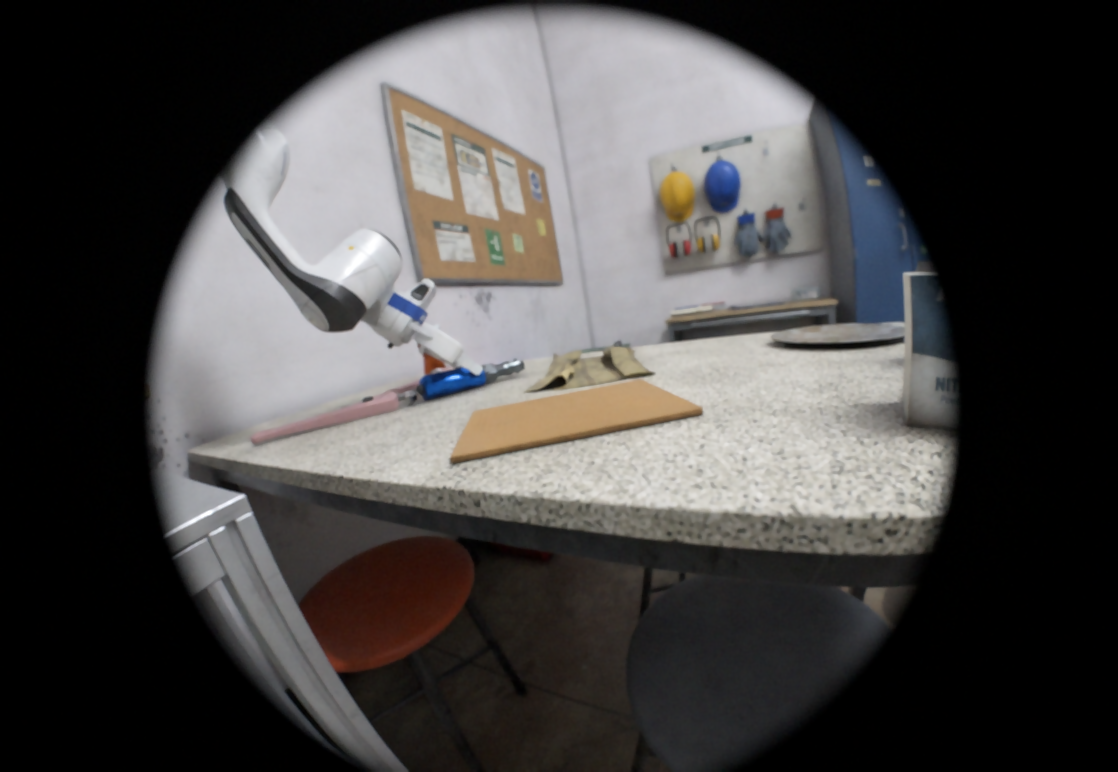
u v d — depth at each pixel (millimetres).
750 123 1822
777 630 370
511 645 938
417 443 371
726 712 295
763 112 1767
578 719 708
